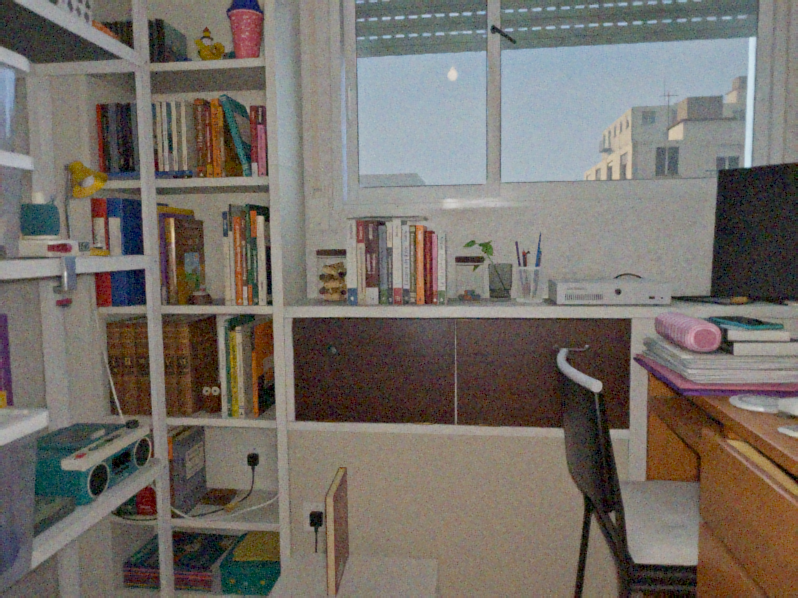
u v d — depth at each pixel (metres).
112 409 1.738
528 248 1.692
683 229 1.717
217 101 1.628
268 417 1.695
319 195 1.819
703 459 1.075
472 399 1.592
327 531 1.415
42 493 1.262
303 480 1.684
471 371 1.586
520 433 1.585
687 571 1.144
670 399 1.463
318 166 1.797
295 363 1.644
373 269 1.639
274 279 1.631
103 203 1.644
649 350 1.443
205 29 1.756
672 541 1.168
